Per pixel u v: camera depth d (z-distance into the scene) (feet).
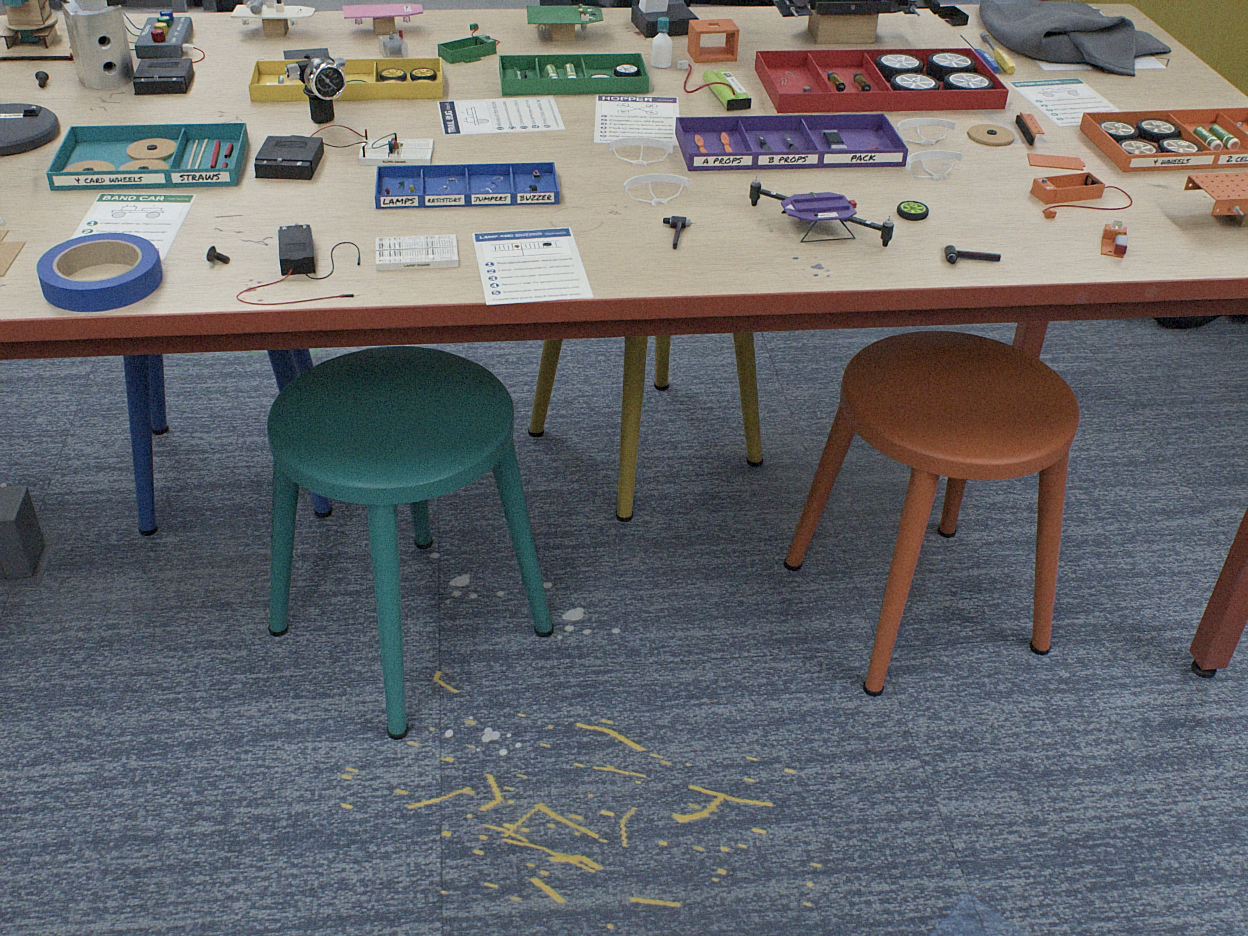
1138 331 8.371
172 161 4.852
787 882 5.070
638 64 5.837
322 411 5.323
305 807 5.286
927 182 5.019
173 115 5.324
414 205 4.727
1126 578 6.508
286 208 4.707
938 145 5.293
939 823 5.308
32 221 4.580
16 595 6.201
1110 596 6.402
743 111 5.512
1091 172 5.131
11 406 7.399
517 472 5.517
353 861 5.092
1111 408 7.679
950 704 5.818
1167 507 6.962
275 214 4.668
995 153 5.247
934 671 5.974
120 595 6.221
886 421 5.361
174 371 7.719
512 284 4.318
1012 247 4.622
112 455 7.070
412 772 5.440
